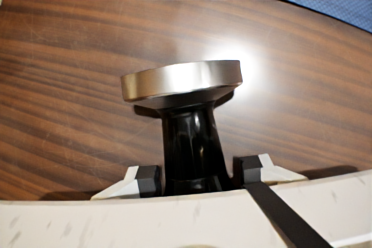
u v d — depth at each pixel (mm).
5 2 192
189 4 183
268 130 182
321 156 180
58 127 191
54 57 190
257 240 84
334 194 98
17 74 192
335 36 177
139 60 186
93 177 190
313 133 180
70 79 189
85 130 189
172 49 184
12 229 96
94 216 103
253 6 180
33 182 193
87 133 189
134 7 185
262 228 89
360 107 177
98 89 188
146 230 94
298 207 95
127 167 188
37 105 192
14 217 103
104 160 189
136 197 147
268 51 180
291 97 180
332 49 177
